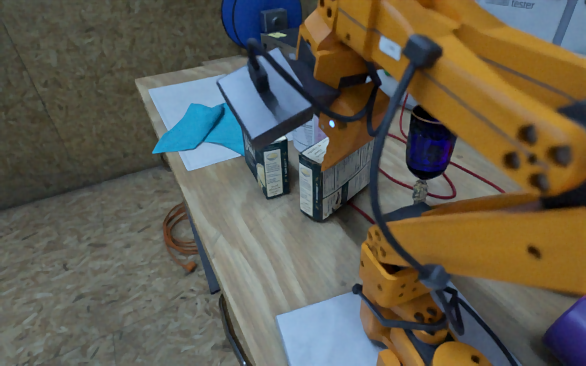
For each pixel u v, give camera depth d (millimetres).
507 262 115
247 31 1107
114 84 1843
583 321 235
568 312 242
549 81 127
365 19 154
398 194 458
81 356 1193
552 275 100
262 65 173
